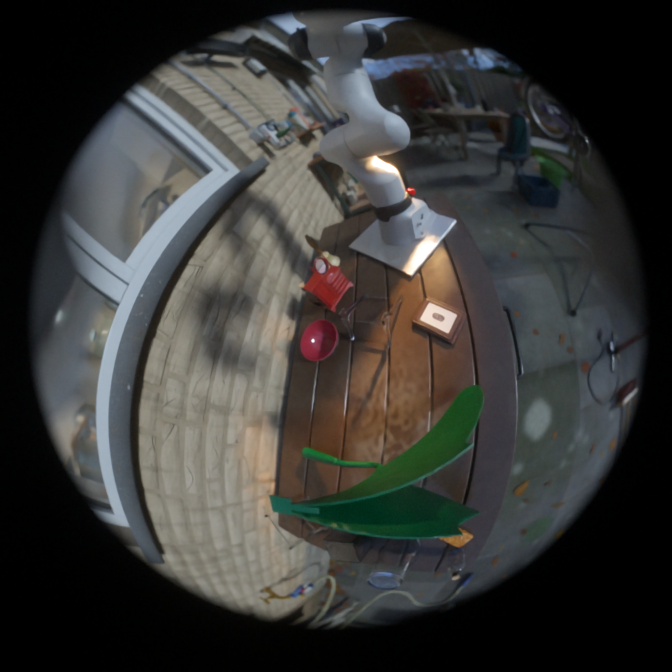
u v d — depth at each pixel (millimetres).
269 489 399
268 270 590
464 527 123
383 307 472
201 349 354
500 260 834
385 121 189
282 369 594
